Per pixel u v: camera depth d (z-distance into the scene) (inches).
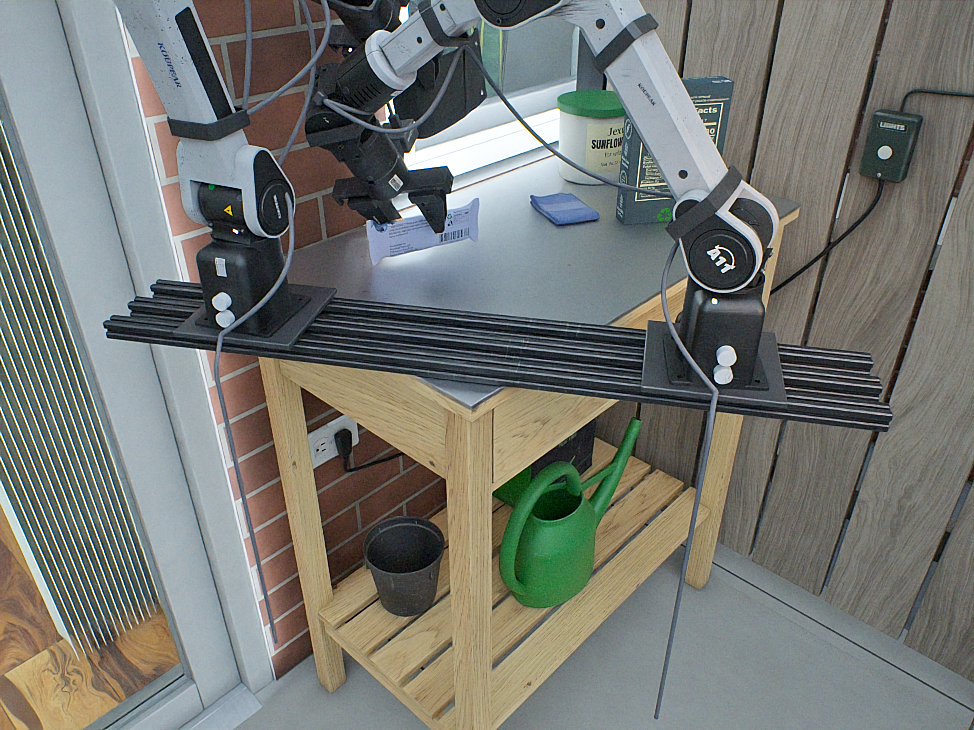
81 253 36.31
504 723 53.31
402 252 39.49
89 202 35.73
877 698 54.84
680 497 59.85
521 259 39.97
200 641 51.12
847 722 53.31
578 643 48.91
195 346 32.42
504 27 25.65
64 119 33.69
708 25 47.78
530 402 33.28
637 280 37.91
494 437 32.24
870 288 47.33
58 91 33.12
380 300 36.22
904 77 41.62
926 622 53.80
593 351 31.01
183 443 43.37
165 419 42.94
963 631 52.14
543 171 51.51
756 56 46.53
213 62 26.61
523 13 25.13
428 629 49.54
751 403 27.70
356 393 36.32
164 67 25.95
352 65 29.96
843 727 53.00
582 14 25.03
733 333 26.99
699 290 27.56
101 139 34.39
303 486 45.47
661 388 28.21
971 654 52.40
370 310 33.81
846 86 43.77
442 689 45.92
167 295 35.96
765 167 48.86
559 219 43.62
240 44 36.71
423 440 33.89
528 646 48.44
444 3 26.94
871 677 56.26
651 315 38.65
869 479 52.47
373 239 38.62
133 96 34.21
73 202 35.21
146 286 37.93
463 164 50.90
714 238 25.72
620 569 53.73
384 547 51.68
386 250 39.00
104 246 36.97
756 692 55.26
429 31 27.78
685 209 25.75
